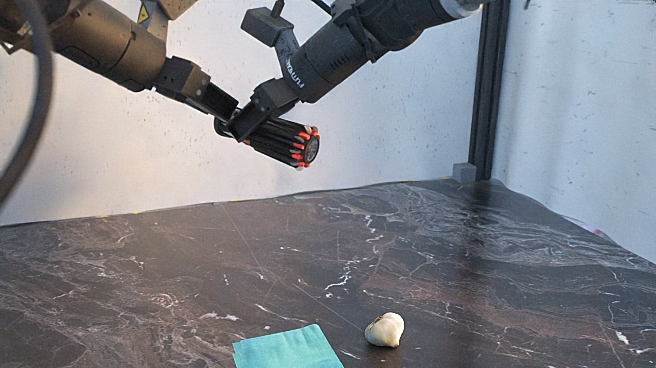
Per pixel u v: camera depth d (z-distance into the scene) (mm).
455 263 875
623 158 933
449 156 1278
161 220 1034
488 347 669
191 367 631
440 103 1222
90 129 1002
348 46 552
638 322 725
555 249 927
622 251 922
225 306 752
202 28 1013
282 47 594
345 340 680
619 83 930
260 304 757
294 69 584
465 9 476
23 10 235
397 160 1240
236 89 1061
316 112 1138
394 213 1073
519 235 979
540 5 1074
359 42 552
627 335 697
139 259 883
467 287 804
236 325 709
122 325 709
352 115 1158
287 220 1036
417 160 1246
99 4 460
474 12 486
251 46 1045
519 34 1153
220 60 1037
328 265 866
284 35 591
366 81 1150
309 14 1071
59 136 989
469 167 1242
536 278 832
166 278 825
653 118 859
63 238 957
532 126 1132
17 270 849
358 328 704
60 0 451
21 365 636
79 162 1014
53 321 719
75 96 978
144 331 697
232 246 929
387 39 551
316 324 706
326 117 1144
